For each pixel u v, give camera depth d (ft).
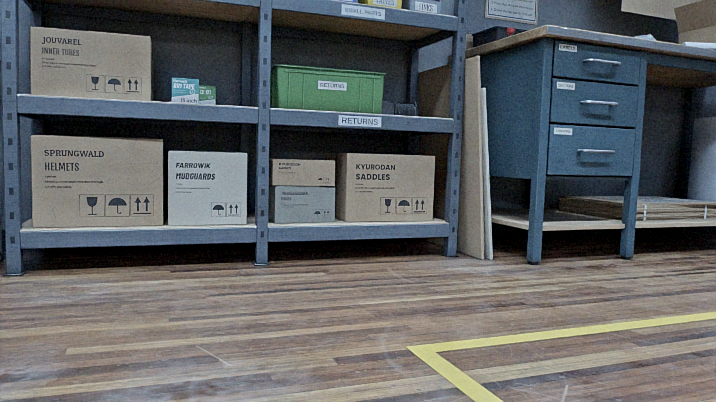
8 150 5.356
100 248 7.077
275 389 3.031
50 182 5.658
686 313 4.798
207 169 6.227
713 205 8.408
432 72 7.905
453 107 7.091
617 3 9.749
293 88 6.498
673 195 10.677
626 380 3.284
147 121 7.090
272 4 6.132
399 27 7.433
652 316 4.679
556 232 9.699
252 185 7.748
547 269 6.588
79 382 3.029
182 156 6.131
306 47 7.837
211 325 4.107
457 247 7.656
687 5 8.636
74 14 6.677
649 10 9.086
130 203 5.980
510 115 7.280
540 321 4.454
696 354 3.761
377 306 4.766
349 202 6.918
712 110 10.365
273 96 6.708
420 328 4.189
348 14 6.452
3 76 5.282
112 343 3.656
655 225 7.586
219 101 7.482
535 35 6.639
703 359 3.666
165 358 3.427
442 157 7.842
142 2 6.499
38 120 6.591
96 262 6.211
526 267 6.675
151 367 3.277
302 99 6.546
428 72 8.018
